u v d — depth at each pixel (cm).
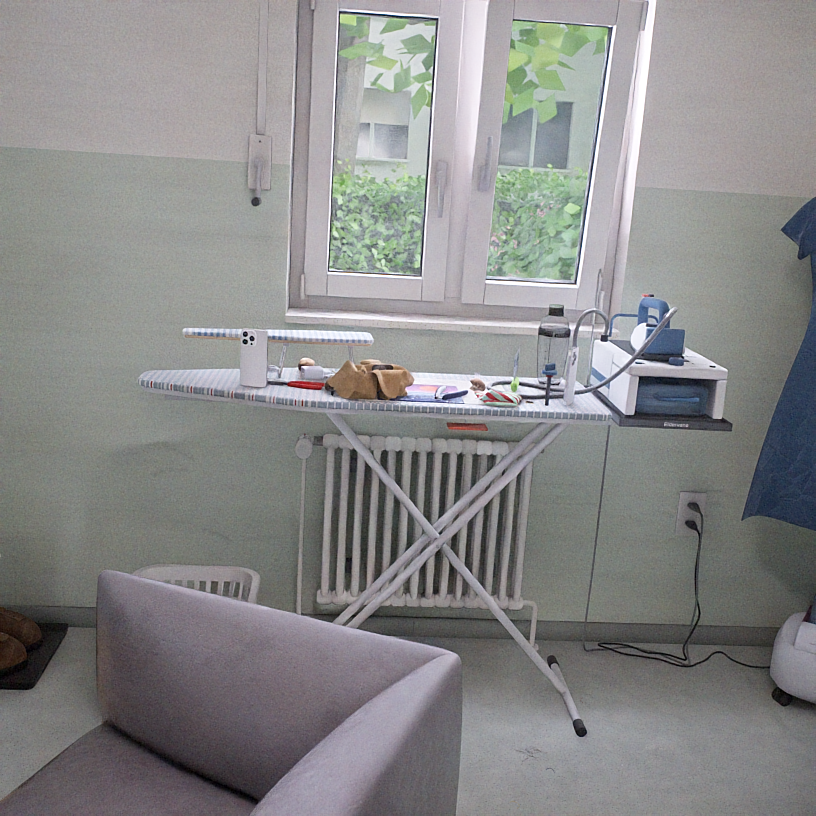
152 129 271.4
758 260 290.7
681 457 304.3
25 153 270.9
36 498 294.9
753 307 294.1
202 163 274.4
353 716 139.0
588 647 312.4
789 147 283.3
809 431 273.5
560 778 243.1
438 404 238.9
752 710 280.7
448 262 296.3
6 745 242.2
